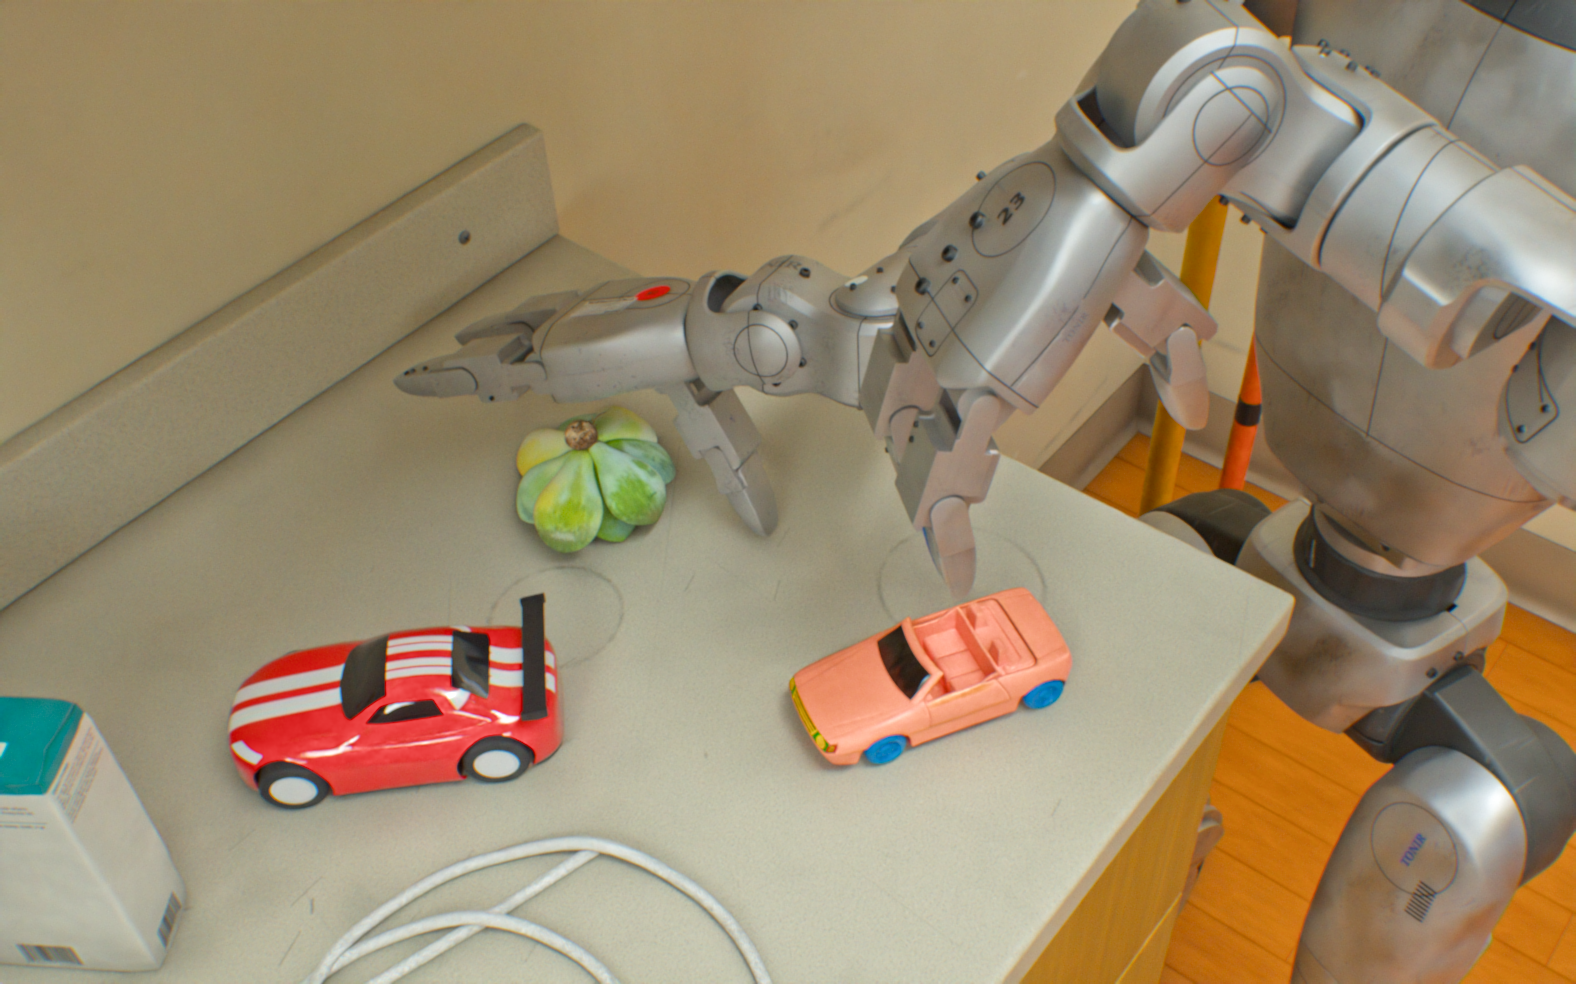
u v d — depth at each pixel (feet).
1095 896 2.572
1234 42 1.627
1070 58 4.984
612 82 3.351
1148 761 2.336
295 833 2.308
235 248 2.771
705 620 2.562
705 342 2.402
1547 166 2.094
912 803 2.300
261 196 2.766
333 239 2.937
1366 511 2.693
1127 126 1.700
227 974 2.153
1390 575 2.855
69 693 2.509
